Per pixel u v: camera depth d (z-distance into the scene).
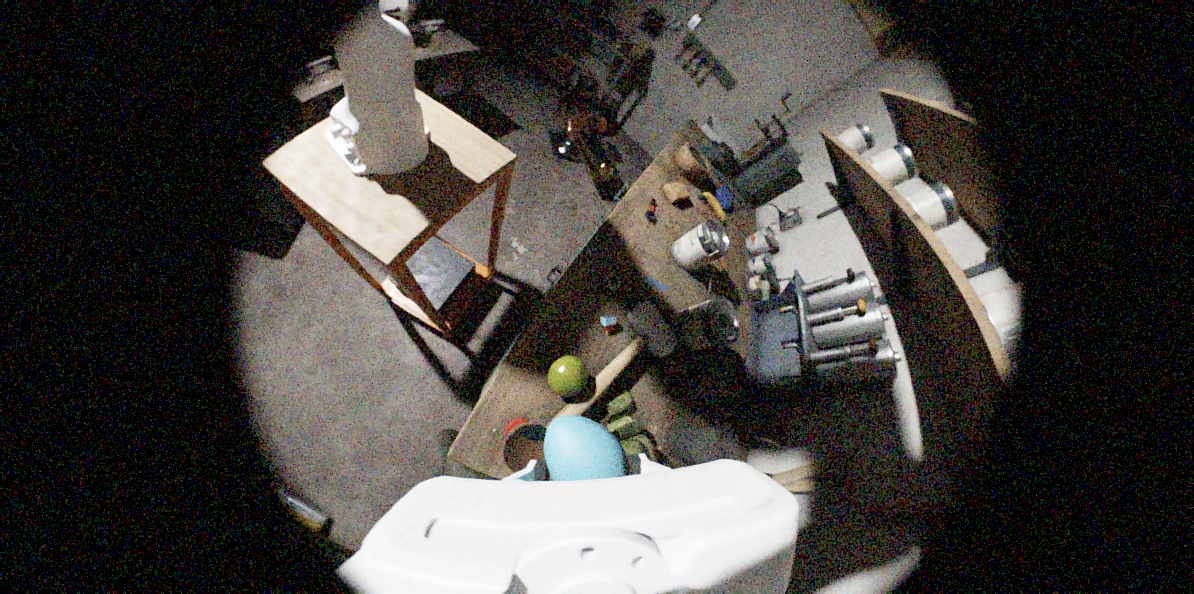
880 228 0.509
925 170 0.435
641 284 0.510
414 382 0.795
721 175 1.108
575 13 1.241
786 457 0.473
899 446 0.286
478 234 1.154
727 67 1.540
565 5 1.220
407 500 0.069
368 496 0.525
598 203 1.775
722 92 1.733
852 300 0.497
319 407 0.523
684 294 0.591
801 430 0.487
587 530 0.060
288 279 0.536
